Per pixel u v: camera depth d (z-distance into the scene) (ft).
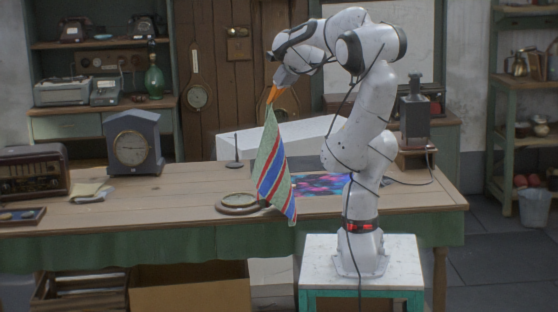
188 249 9.346
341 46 6.717
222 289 10.201
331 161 7.227
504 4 15.979
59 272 11.225
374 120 6.950
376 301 10.550
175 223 9.267
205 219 9.277
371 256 7.324
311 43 7.470
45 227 9.274
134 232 9.250
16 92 15.990
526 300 12.248
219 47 15.726
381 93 6.758
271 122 8.894
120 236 9.249
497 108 16.566
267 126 8.899
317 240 8.240
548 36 16.202
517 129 15.369
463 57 16.236
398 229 9.387
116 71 15.814
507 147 15.296
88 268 9.305
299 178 10.605
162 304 10.173
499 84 15.646
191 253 9.345
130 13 15.568
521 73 15.610
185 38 15.646
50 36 15.615
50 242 9.231
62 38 14.942
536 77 15.120
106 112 14.759
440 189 9.905
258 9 15.560
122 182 10.830
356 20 6.958
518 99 16.535
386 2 15.711
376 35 6.742
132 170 10.970
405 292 7.149
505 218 15.636
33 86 15.119
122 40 14.998
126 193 10.357
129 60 15.766
